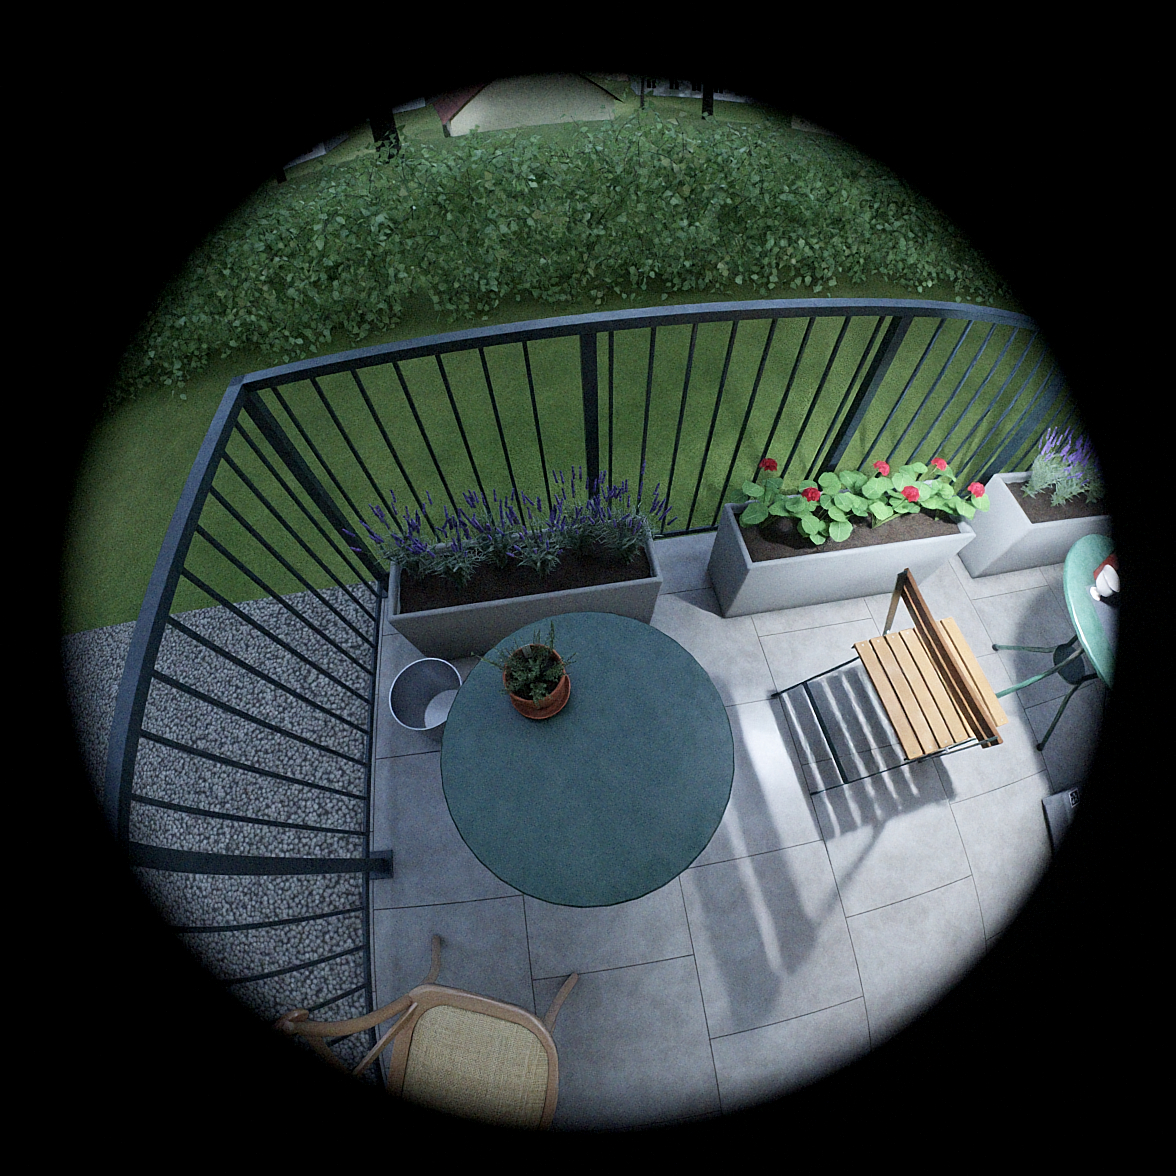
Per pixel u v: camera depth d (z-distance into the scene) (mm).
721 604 1835
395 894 1407
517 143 2338
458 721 955
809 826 1462
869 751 1566
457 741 935
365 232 2798
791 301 1105
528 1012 914
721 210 2886
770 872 1402
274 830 1499
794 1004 1211
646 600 1582
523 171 2335
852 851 1414
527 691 879
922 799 1474
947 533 1566
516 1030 885
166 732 1675
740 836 1460
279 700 1734
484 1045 859
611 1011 1235
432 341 1063
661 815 854
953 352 1262
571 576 1534
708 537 2035
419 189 2255
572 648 1025
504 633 1651
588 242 2811
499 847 837
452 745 932
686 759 902
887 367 1282
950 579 1887
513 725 947
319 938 1334
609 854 825
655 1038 1192
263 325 2754
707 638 1803
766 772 1554
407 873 1439
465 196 2540
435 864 1451
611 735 930
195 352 2864
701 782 880
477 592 1517
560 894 796
